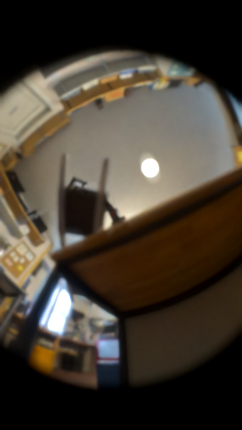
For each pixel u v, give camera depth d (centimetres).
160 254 37.9
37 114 93.5
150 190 182.6
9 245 96.0
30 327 13.4
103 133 143.4
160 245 36.2
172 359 23.2
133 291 47.6
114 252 36.8
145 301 53.3
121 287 45.7
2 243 99.4
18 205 139.7
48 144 144.2
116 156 159.6
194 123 127.9
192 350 22.6
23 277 119.6
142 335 42.7
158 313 51.7
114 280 43.3
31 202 184.8
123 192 183.8
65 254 37.2
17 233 132.9
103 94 86.1
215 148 143.6
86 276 42.2
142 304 54.9
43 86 50.6
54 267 34.0
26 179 165.7
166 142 148.3
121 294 48.5
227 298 34.2
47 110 94.4
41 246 186.9
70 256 37.6
